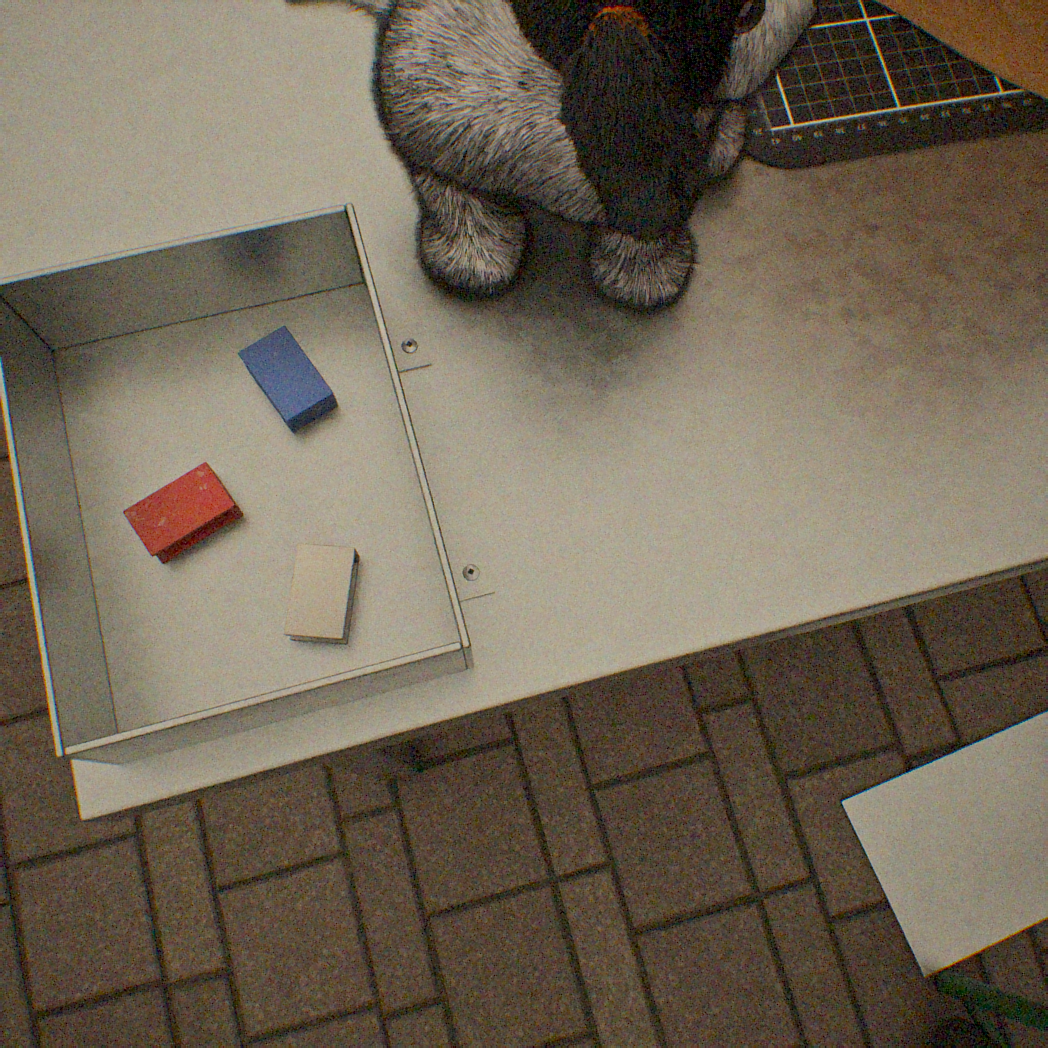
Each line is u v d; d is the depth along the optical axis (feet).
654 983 3.835
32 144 1.503
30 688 4.062
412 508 1.371
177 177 1.494
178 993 3.785
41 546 1.189
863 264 1.489
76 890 3.867
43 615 1.142
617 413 1.416
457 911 3.893
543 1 1.002
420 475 1.194
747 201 1.512
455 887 3.909
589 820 3.987
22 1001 3.756
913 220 1.511
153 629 1.317
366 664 1.313
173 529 1.306
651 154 1.090
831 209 1.512
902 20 1.596
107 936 3.826
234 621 1.323
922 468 1.407
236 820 3.949
